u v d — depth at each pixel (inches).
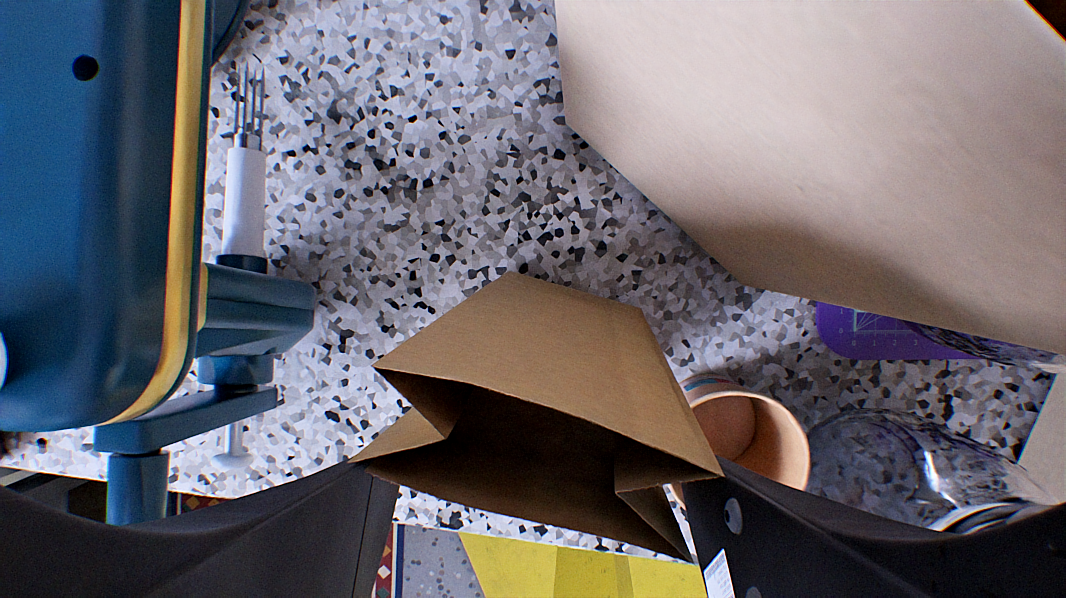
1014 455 12.33
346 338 12.90
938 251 4.17
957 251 3.95
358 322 12.85
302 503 3.58
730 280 12.30
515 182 12.36
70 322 5.77
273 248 12.79
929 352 12.09
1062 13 5.56
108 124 5.89
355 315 12.84
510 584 49.41
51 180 5.86
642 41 5.31
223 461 11.19
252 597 3.05
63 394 5.79
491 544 49.16
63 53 5.91
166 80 6.39
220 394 11.11
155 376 6.43
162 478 9.25
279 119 12.51
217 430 13.28
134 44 6.04
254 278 9.54
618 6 5.09
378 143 12.44
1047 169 2.70
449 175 12.42
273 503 3.48
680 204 10.05
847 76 3.33
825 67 3.43
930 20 2.54
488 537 49.11
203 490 13.45
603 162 12.21
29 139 5.91
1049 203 2.87
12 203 5.90
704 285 12.35
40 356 5.79
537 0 11.97
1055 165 2.64
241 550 2.92
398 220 12.58
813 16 3.14
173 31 6.48
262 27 12.34
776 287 9.64
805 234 6.16
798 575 3.35
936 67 2.74
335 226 12.67
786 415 10.11
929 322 5.45
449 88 12.24
